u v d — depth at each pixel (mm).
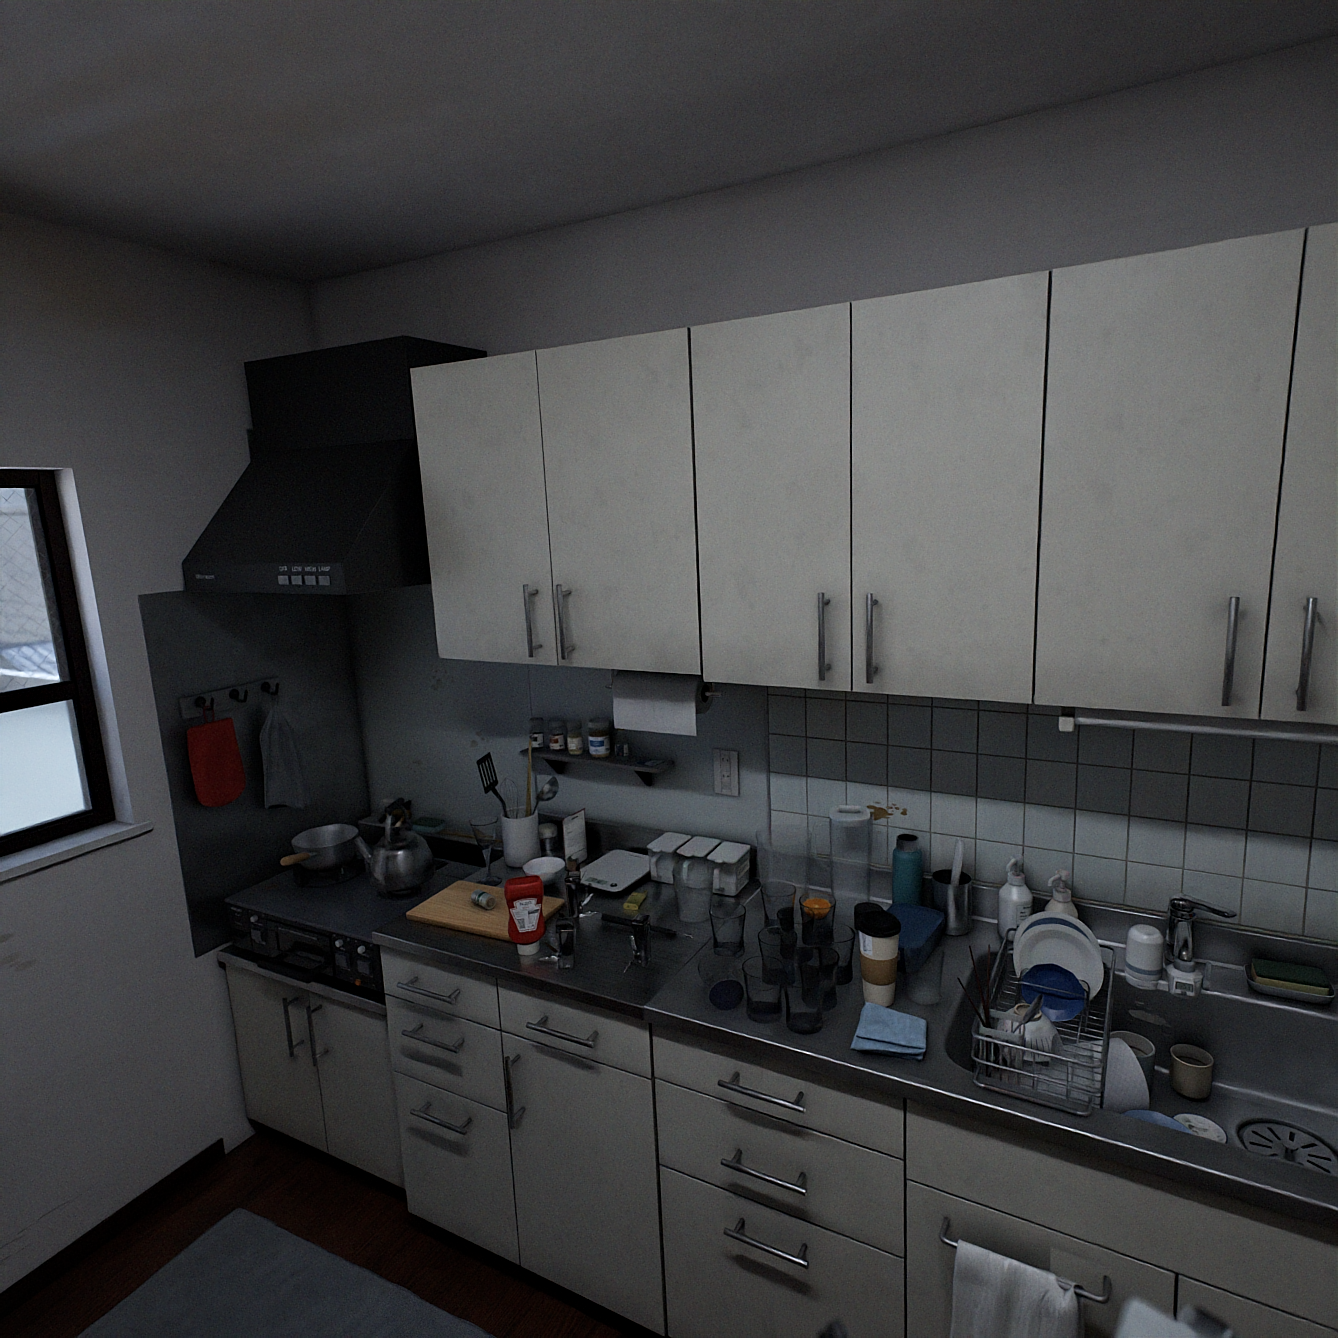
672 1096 1738
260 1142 2617
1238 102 1527
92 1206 2263
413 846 2360
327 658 2779
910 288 1832
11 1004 2072
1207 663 1396
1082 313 1389
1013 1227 1438
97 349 2153
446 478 2080
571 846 2364
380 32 1293
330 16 1249
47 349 2061
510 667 2550
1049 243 1697
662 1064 1735
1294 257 1254
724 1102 1678
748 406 1684
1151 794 1787
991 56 1447
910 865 1959
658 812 2391
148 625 2288
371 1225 2295
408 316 2491
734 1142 1684
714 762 2267
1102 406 1399
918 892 1977
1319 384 1267
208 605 2426
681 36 1336
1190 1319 684
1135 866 1827
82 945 2198
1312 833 1669
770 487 1693
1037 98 1612
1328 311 1247
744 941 1938
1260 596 1346
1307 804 1663
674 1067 1722
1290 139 1503
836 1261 1620
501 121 1597
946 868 2024
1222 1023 1686
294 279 2597
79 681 2230
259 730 2584
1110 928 1860
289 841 2695
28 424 2035
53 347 2071
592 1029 1804
